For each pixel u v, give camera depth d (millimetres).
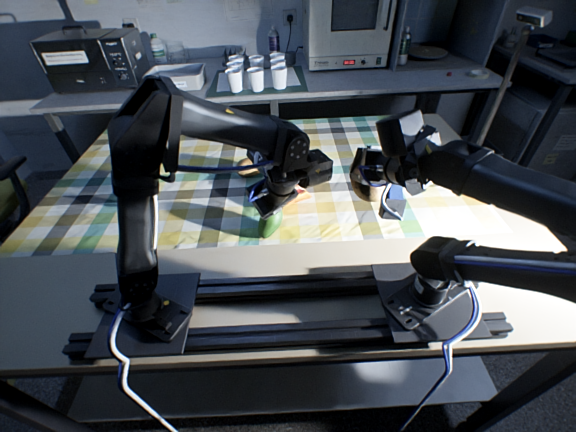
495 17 1498
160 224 897
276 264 771
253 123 469
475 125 1637
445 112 2214
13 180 1430
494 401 1000
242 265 772
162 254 809
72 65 1449
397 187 566
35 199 2371
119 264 506
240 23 1833
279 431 1186
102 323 614
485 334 570
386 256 778
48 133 2312
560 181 365
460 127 2302
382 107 2319
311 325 602
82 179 1089
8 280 761
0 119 2218
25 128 2275
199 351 596
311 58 1588
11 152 2339
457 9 1804
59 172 2530
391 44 1611
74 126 2286
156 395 1084
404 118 473
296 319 656
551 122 1634
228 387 1096
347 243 816
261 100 1476
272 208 651
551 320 633
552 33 1958
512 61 862
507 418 1188
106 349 574
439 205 916
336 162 1113
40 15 1811
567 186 356
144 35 1846
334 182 1022
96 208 963
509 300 671
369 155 609
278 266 766
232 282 686
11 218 1665
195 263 782
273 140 497
